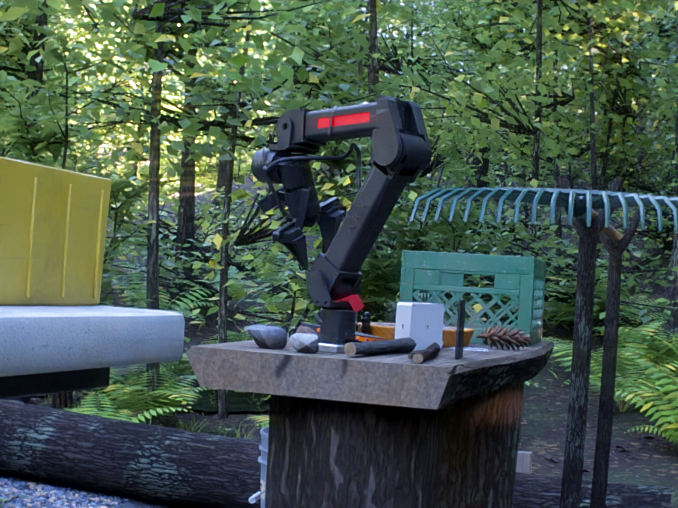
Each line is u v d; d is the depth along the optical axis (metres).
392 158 1.789
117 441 3.666
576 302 2.021
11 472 3.835
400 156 1.796
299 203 1.999
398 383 1.701
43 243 0.975
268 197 2.058
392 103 1.811
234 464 3.521
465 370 1.788
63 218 1.004
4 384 0.880
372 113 1.847
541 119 11.965
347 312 1.888
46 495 3.617
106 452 3.657
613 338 2.669
